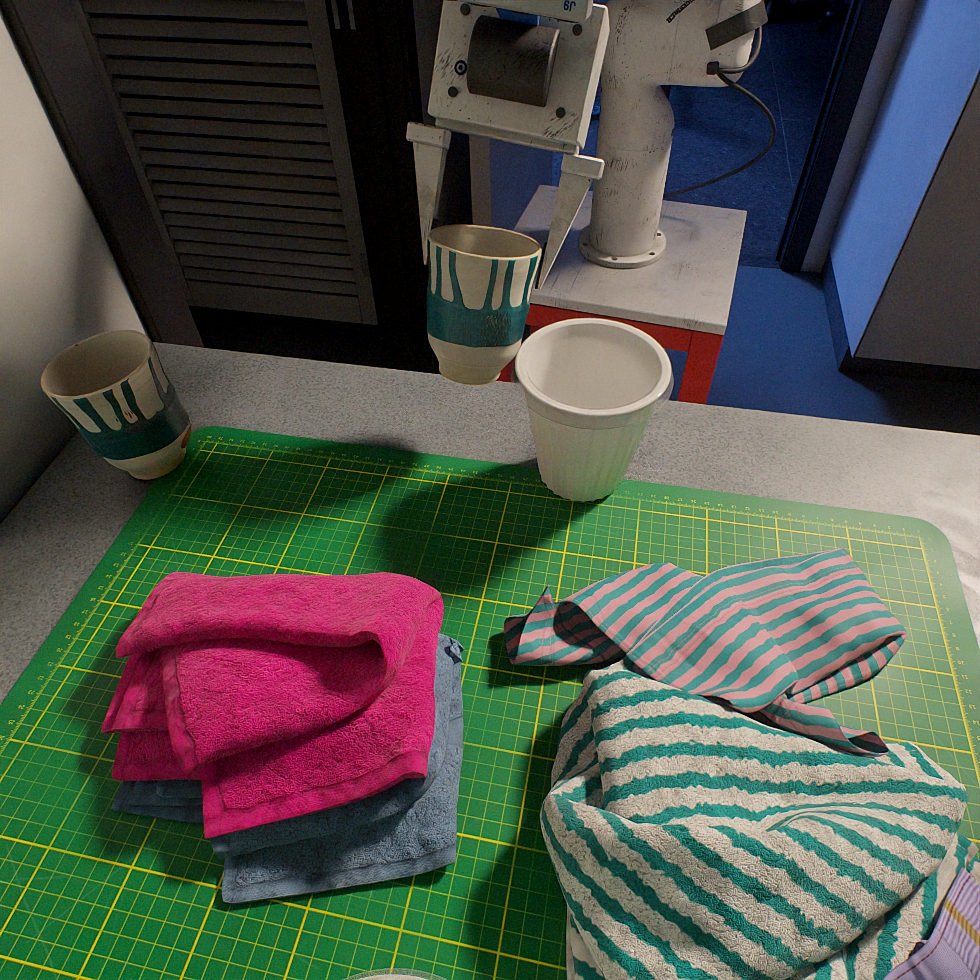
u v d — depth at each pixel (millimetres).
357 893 374
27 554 531
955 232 1660
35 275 575
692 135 3164
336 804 370
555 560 513
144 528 541
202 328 2283
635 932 317
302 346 2208
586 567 508
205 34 1615
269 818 374
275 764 384
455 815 389
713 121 3259
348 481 569
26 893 377
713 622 439
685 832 317
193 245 2055
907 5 1845
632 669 430
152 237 692
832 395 2003
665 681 419
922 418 1933
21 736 435
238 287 2123
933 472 565
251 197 1899
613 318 954
